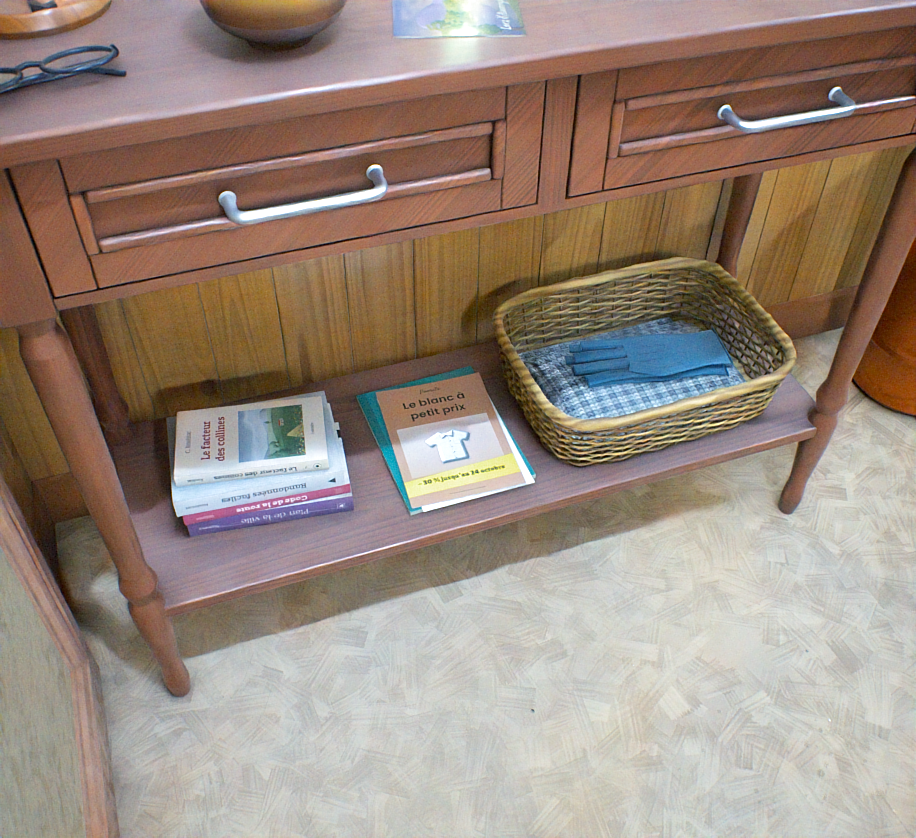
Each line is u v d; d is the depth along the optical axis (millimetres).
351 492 1178
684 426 1250
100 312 1199
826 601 1339
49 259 734
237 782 1148
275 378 1375
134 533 997
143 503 1196
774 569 1376
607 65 761
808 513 1449
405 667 1260
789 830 1116
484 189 830
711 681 1251
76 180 698
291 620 1307
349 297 1320
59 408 835
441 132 774
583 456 1253
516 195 846
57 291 755
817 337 1734
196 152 715
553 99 792
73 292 761
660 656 1276
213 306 1252
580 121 814
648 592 1347
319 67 715
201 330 1272
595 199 882
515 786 1150
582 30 766
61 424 850
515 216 864
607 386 1292
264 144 730
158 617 1086
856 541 1413
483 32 758
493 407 1311
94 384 1189
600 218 1376
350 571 1365
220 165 730
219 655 1268
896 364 1544
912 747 1189
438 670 1258
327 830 1110
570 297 1373
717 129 871
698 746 1188
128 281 772
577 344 1345
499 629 1302
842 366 1226
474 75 728
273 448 1144
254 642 1283
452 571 1367
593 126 822
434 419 1292
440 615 1316
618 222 1394
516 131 799
